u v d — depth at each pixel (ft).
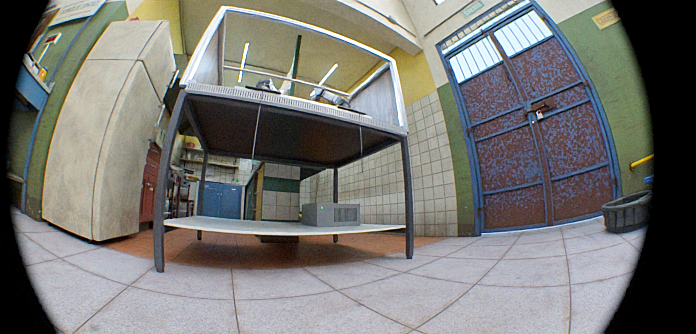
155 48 2.765
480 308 1.155
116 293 0.802
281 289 2.202
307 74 12.183
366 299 1.924
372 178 10.346
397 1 8.695
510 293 1.173
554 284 0.830
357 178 11.555
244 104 2.975
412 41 7.470
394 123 4.983
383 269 3.155
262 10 7.087
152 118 3.699
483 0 4.524
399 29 7.219
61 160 1.183
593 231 1.189
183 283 1.716
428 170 7.267
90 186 1.600
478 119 5.547
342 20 7.965
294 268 3.284
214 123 3.853
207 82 4.248
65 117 1.272
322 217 4.491
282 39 9.098
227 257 3.493
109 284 0.853
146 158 4.024
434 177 6.965
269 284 2.339
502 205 4.463
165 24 2.745
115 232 2.083
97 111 1.818
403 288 2.147
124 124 2.392
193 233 5.759
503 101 4.647
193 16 6.435
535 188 3.538
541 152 3.414
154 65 3.022
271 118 3.778
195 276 2.066
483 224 4.891
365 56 10.457
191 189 11.858
